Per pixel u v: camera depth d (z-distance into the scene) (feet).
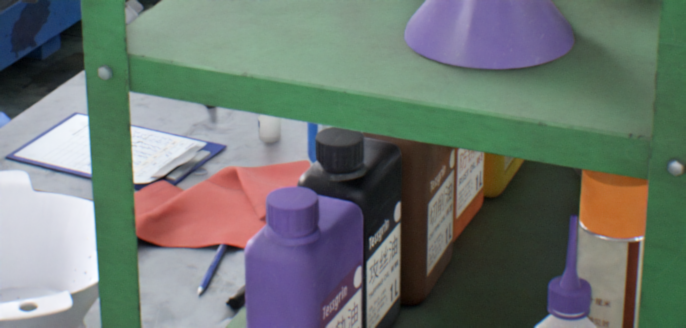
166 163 7.319
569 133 3.613
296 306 4.272
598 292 4.472
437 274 5.182
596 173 4.424
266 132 7.512
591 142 3.598
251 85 3.905
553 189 5.814
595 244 4.436
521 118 3.653
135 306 4.244
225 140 7.560
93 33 4.028
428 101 3.738
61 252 6.046
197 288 6.332
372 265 4.713
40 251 6.070
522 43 3.908
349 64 3.945
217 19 4.232
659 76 3.475
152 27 4.186
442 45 3.939
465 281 5.233
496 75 3.871
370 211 4.643
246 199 6.939
